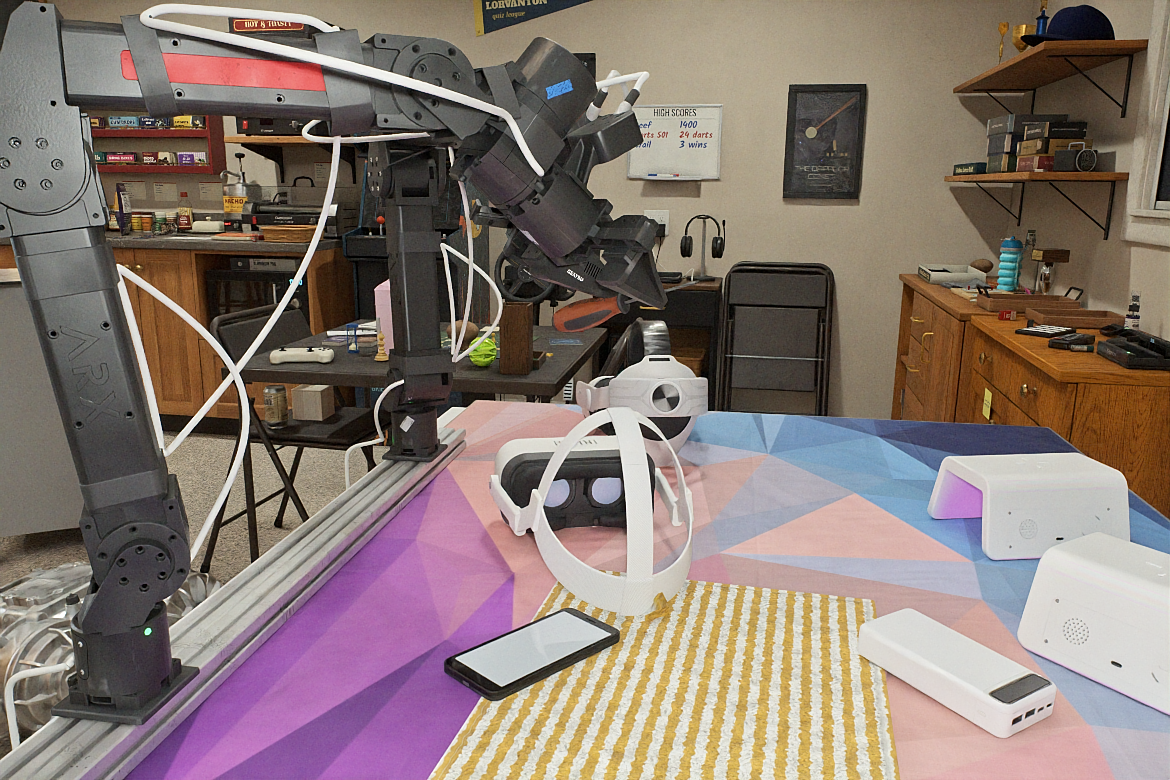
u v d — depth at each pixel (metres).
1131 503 1.177
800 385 4.036
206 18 4.377
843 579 0.939
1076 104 3.146
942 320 3.045
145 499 0.612
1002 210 3.926
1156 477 1.925
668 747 0.648
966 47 3.808
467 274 4.045
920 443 1.442
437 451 1.243
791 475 1.275
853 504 1.161
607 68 4.091
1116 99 2.787
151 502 0.617
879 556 0.999
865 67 3.896
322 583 0.906
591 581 0.842
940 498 1.094
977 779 0.624
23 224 0.553
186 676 0.673
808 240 4.101
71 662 0.663
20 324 2.712
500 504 0.996
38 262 0.557
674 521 0.986
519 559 0.980
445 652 0.784
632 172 4.167
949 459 1.064
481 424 1.526
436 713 0.694
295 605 0.850
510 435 1.462
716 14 3.957
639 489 0.832
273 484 3.606
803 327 4.033
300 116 0.612
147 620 0.634
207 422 4.301
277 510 3.322
